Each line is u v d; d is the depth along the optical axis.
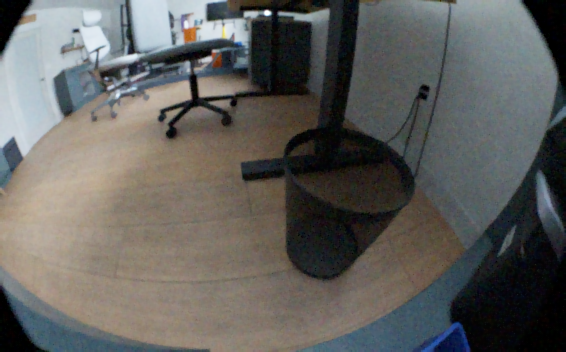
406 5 0.421
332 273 0.353
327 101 0.534
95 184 0.570
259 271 0.393
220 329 0.277
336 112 0.530
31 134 0.956
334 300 0.334
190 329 0.265
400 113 0.685
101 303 0.239
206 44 0.633
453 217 0.445
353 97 1.018
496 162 0.273
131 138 0.885
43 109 1.174
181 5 3.004
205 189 0.594
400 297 0.314
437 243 0.415
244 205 0.549
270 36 1.114
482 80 0.262
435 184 0.533
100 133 0.987
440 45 0.371
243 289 0.355
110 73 1.140
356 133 0.357
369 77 0.832
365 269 0.388
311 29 1.284
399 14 0.482
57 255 0.273
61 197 0.473
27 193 0.410
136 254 0.381
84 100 2.086
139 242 0.412
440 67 0.412
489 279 0.112
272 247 0.445
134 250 0.389
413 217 0.506
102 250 0.359
